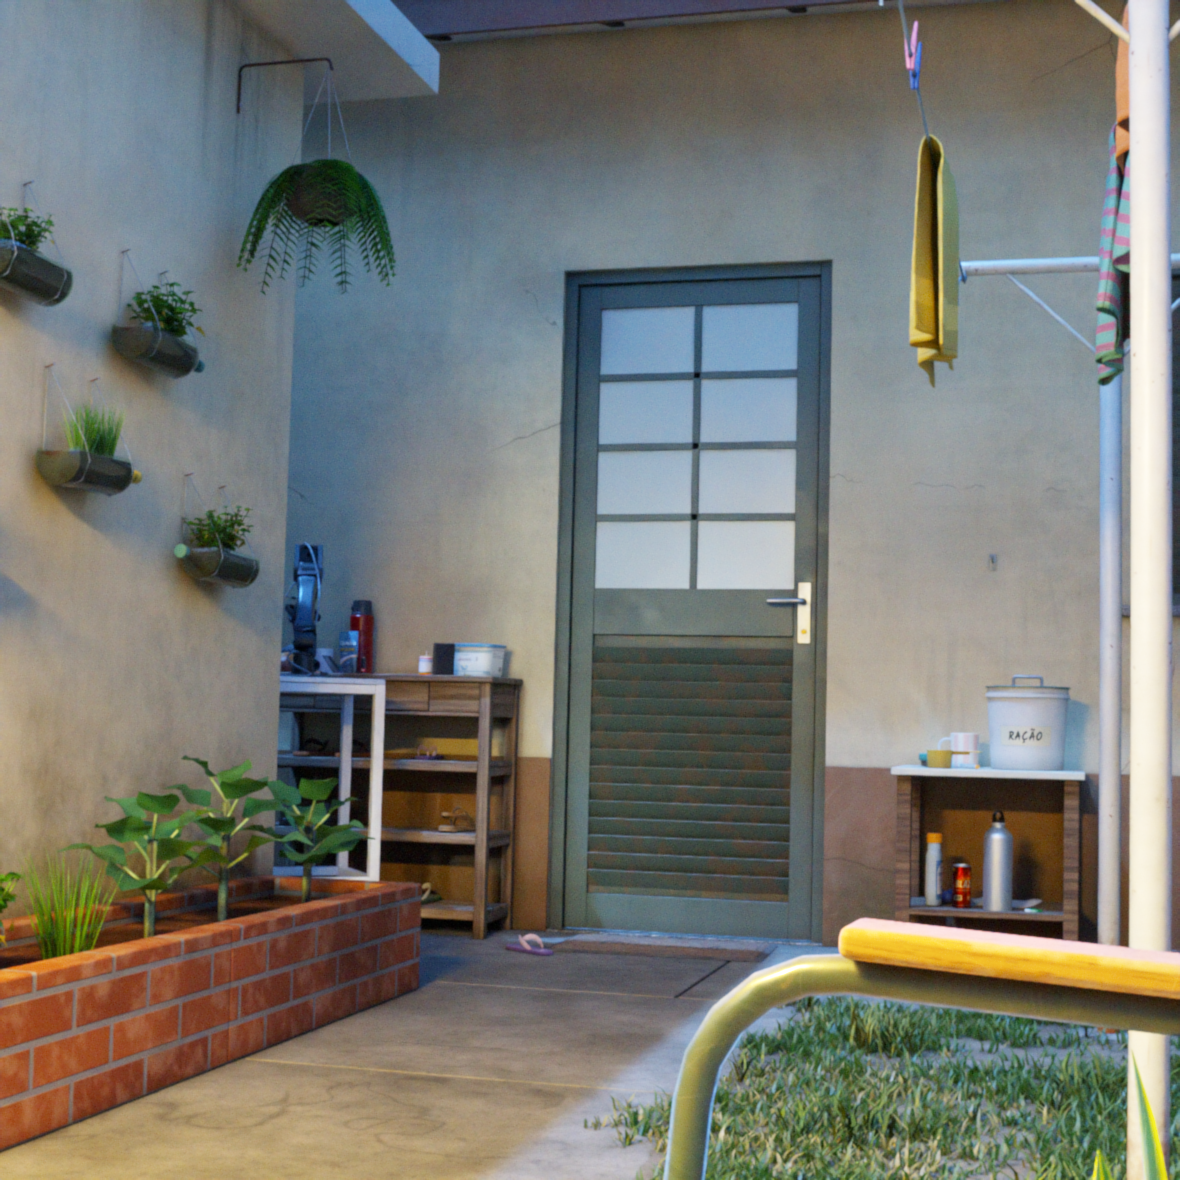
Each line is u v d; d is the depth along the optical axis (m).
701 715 5.638
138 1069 3.029
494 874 5.692
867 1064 3.497
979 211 5.473
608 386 5.802
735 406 5.687
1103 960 0.759
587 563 5.758
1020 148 5.456
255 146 4.448
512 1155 2.715
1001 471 5.393
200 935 3.252
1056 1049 3.721
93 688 3.717
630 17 5.237
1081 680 5.283
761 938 5.531
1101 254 3.188
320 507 5.964
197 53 4.145
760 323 5.688
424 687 5.488
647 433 5.755
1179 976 0.747
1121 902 5.191
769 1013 4.124
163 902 3.871
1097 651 5.278
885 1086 2.985
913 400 5.480
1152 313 2.134
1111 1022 0.769
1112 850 3.943
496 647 5.583
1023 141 5.456
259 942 3.489
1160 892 2.081
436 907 5.458
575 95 5.848
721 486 5.678
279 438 4.597
